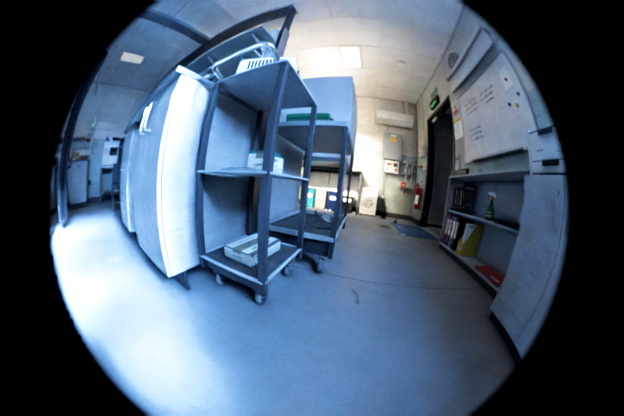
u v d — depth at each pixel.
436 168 2.478
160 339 0.238
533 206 0.163
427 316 0.488
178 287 0.518
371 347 0.384
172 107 0.344
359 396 0.205
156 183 0.377
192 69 0.840
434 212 2.608
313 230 1.020
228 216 0.765
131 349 0.120
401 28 0.857
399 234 1.909
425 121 2.358
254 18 0.742
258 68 0.392
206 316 0.427
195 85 0.390
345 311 0.578
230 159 0.709
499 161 0.633
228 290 0.611
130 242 0.683
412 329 0.434
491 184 0.769
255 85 0.507
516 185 0.440
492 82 0.360
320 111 1.605
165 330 0.283
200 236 0.548
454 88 0.986
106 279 0.274
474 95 0.728
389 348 0.367
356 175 3.405
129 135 0.569
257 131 0.790
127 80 0.926
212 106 0.469
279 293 0.663
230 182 0.742
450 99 1.276
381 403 0.166
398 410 0.124
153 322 0.282
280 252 0.735
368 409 0.156
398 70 1.831
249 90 0.544
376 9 0.664
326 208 3.584
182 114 0.395
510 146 0.443
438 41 0.749
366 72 2.176
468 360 0.174
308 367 0.314
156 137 0.367
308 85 1.597
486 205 0.846
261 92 0.569
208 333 0.357
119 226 0.824
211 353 0.287
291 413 0.157
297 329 0.467
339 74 2.417
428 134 2.291
